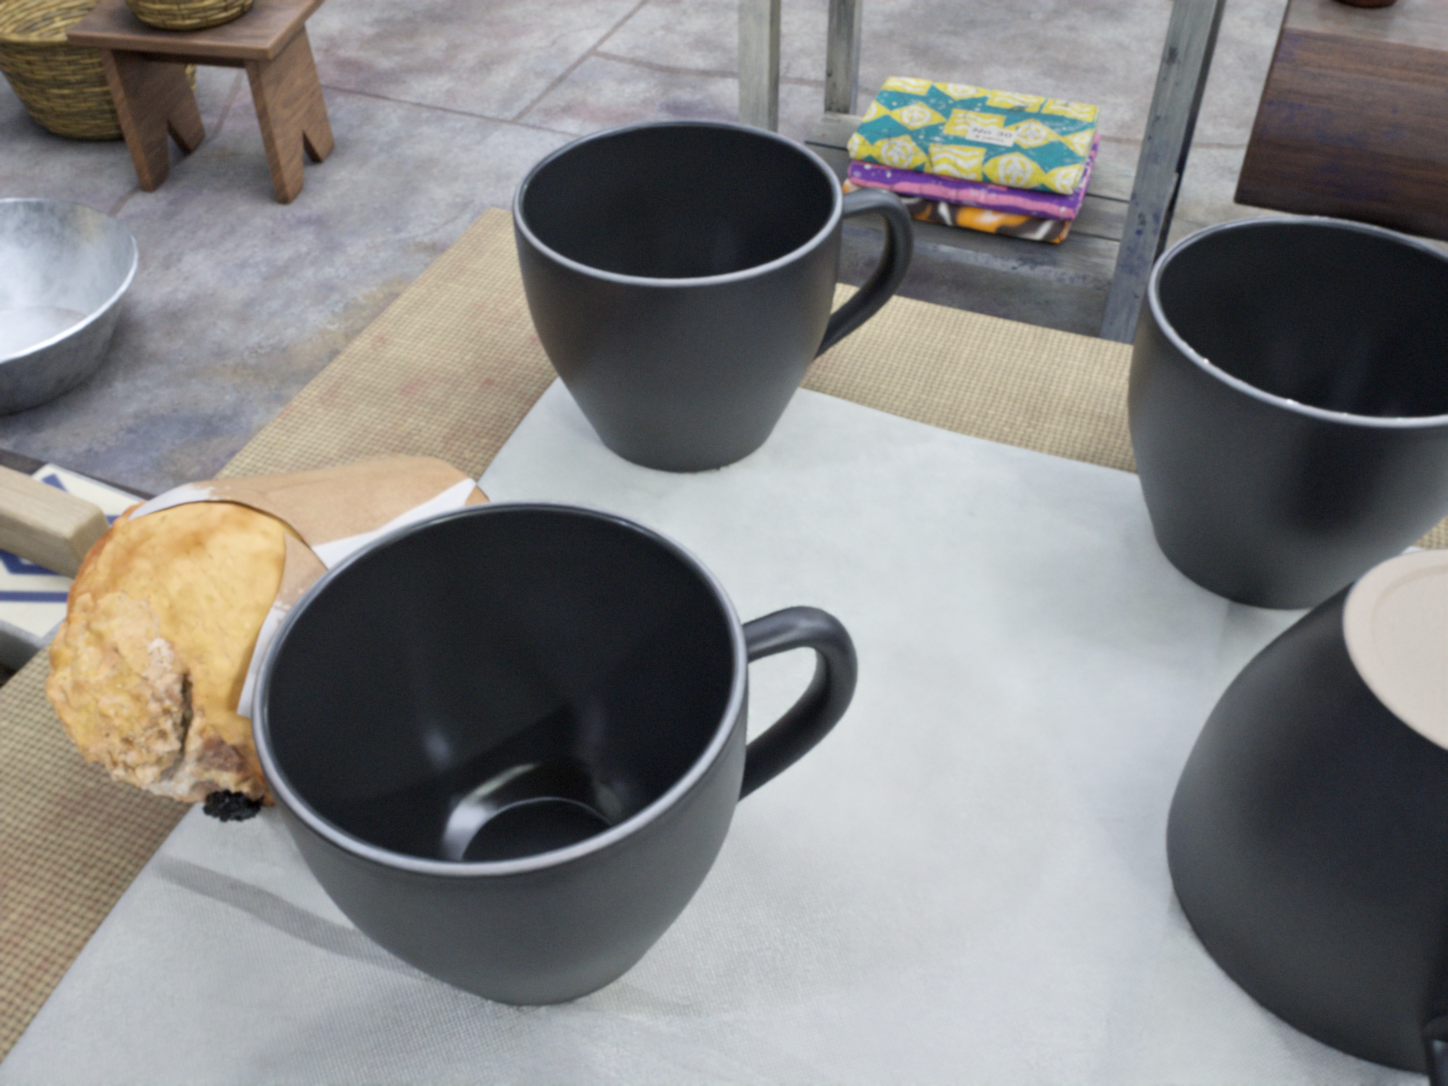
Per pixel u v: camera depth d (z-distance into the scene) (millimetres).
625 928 264
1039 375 479
